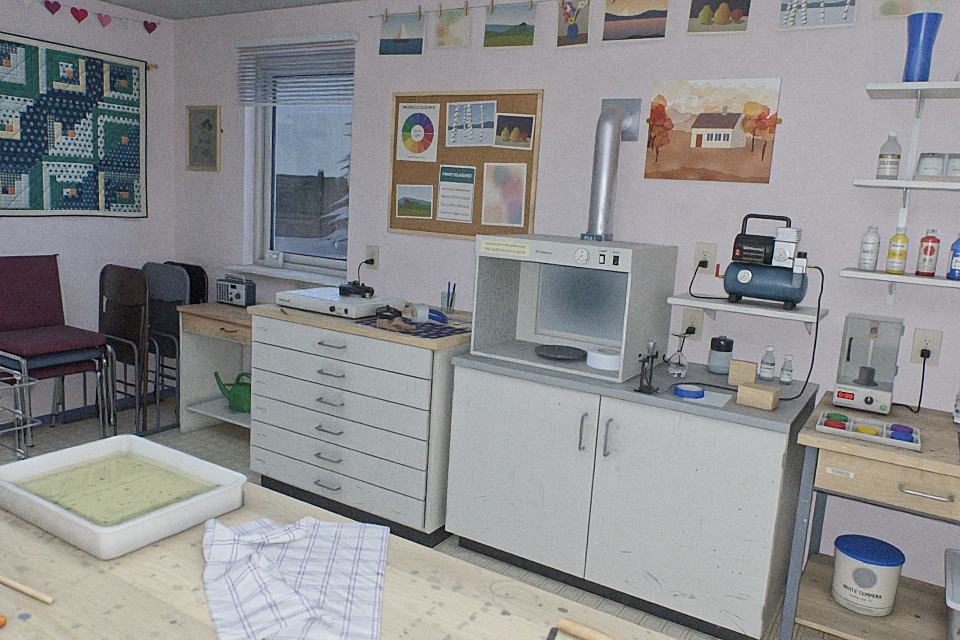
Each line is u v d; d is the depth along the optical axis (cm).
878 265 258.8
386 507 295.7
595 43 304.5
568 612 118.0
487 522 280.3
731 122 277.8
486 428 276.1
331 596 117.9
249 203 428.1
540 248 263.9
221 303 413.1
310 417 313.0
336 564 127.9
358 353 295.0
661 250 272.4
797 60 265.6
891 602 234.2
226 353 426.5
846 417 226.9
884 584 231.2
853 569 234.2
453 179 346.1
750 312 258.2
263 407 327.8
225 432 415.2
